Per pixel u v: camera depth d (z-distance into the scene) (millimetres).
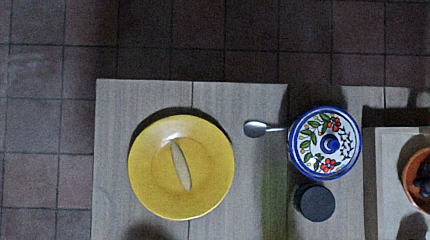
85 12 1598
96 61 1589
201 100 683
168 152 671
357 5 1608
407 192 642
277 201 675
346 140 614
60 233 1555
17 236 1553
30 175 1565
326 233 673
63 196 1562
